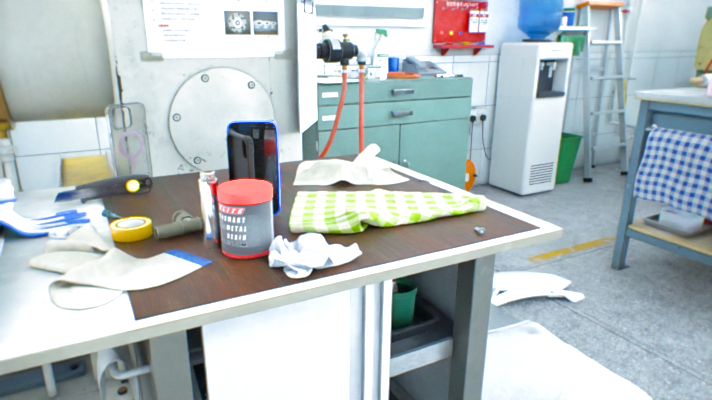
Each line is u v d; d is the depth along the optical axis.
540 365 1.268
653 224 2.269
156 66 1.120
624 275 2.320
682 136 1.961
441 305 1.118
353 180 1.074
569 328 1.896
